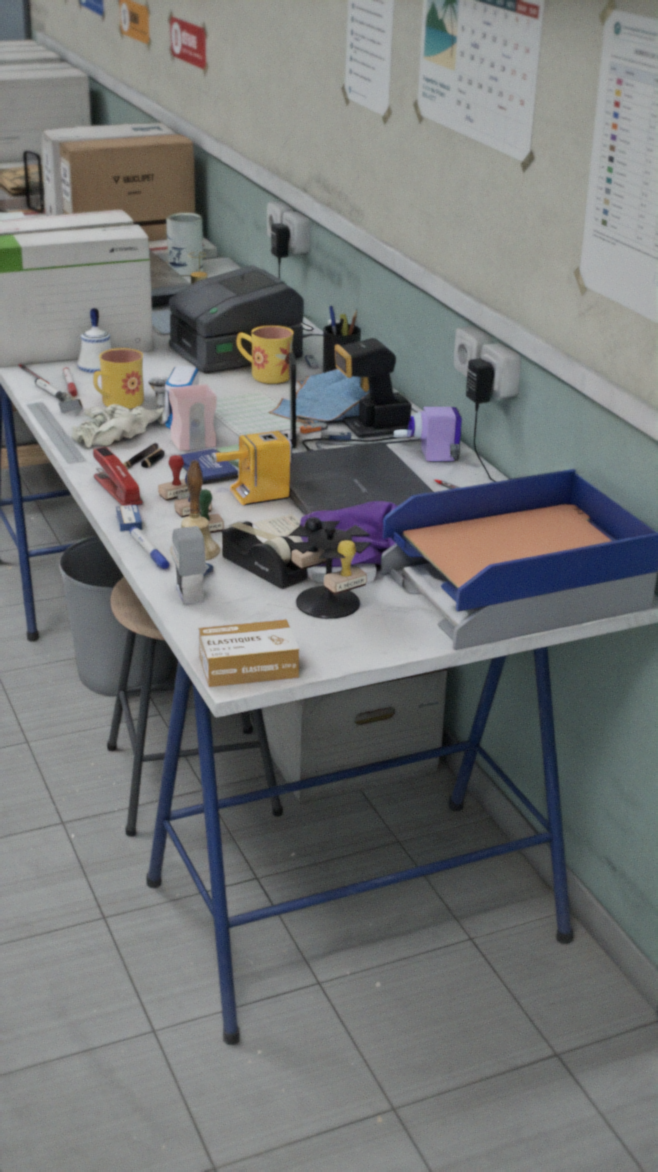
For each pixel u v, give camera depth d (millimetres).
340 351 2762
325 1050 2432
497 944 2666
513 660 2802
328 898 2461
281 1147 2256
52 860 2840
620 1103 2348
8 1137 2257
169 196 3908
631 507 2341
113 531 2447
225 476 2632
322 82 3151
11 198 4190
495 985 2574
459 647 2140
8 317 3061
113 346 3177
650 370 2230
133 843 2891
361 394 2963
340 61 3050
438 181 2748
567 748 2668
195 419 2724
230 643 2048
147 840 2901
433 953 2641
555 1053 2441
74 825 2936
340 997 2539
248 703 2025
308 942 2658
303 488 2563
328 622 2201
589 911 2678
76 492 2586
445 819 2985
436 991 2558
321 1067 2399
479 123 2569
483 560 2228
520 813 2878
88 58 4826
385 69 2865
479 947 2658
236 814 2981
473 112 2582
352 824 2963
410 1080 2380
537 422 2565
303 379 3090
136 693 3352
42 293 3064
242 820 2965
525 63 2399
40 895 2750
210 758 2323
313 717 2923
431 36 2673
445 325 2821
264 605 2242
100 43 4666
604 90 2211
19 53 5030
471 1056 2428
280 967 2600
